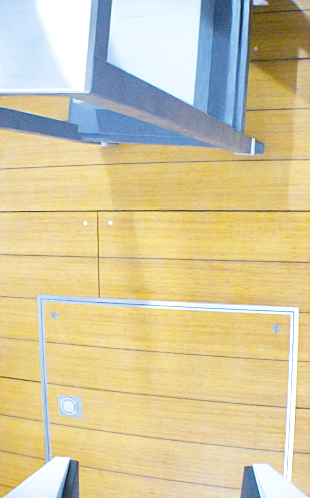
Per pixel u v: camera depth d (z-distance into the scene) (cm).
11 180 156.6
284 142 132.3
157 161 142.7
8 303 160.2
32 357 159.2
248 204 136.3
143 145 143.5
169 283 144.3
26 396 161.1
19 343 160.2
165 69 107.0
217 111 114.7
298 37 128.9
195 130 83.5
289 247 134.0
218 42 113.3
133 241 146.4
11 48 51.6
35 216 155.0
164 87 107.4
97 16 50.6
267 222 135.2
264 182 134.6
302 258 133.2
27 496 10.4
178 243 142.7
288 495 10.8
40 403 159.7
